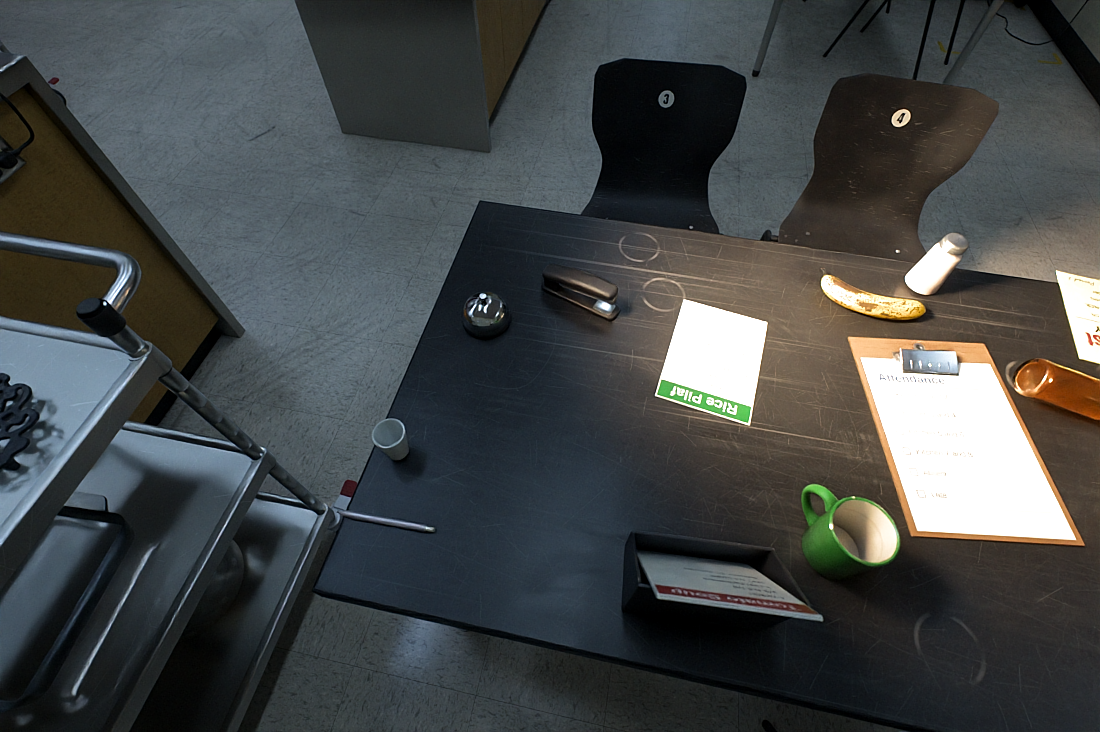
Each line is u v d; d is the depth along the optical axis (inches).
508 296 36.37
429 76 84.26
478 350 33.76
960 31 122.78
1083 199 88.66
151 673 31.45
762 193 88.55
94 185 48.82
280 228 82.32
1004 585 26.07
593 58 113.61
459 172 90.78
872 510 24.85
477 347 33.89
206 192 87.00
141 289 55.34
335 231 82.09
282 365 67.83
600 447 30.02
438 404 31.48
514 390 32.10
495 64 91.22
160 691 41.44
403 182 89.07
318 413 63.95
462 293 36.48
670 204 58.91
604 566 26.35
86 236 48.87
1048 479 29.11
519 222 40.66
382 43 81.36
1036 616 25.29
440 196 87.13
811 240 56.66
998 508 28.10
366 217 84.00
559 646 24.33
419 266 78.05
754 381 32.57
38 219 44.70
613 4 128.68
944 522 27.64
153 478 37.84
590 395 31.96
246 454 37.80
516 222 40.66
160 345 58.80
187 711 40.72
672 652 24.24
